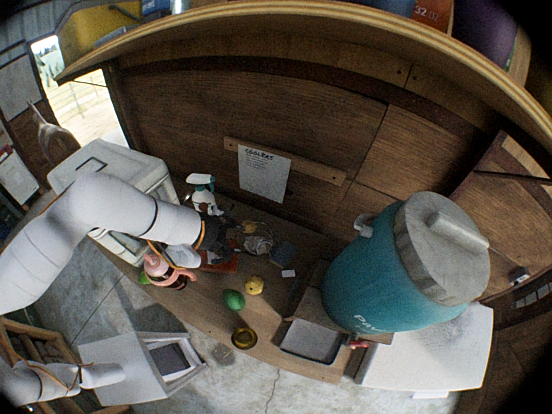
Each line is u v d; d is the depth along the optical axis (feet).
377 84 1.038
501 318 2.171
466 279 0.447
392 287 0.609
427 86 0.836
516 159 0.617
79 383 0.626
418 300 0.530
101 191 0.531
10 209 4.325
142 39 0.598
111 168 1.751
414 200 0.723
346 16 0.266
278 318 1.894
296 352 1.610
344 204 2.113
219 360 3.265
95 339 3.012
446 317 0.472
